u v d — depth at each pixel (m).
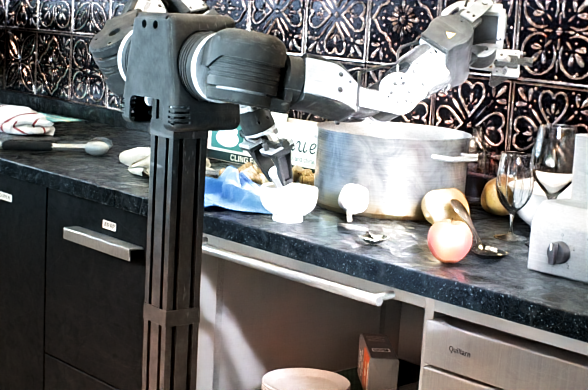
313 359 2.488
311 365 2.487
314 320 2.471
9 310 2.718
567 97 2.312
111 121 3.475
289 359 2.440
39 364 2.633
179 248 1.756
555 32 2.324
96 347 2.451
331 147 2.210
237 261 2.001
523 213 2.124
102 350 2.434
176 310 1.768
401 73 1.681
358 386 2.439
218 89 1.590
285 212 2.060
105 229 2.395
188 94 1.673
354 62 2.737
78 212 2.466
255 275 2.339
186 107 1.709
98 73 3.514
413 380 2.500
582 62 2.280
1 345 2.760
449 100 2.536
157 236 1.765
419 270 1.758
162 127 1.735
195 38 1.662
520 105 2.396
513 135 2.418
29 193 2.613
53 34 3.699
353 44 2.736
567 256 1.745
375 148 2.153
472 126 2.495
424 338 1.809
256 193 2.328
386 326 2.629
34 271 2.619
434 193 2.089
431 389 1.778
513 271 1.789
